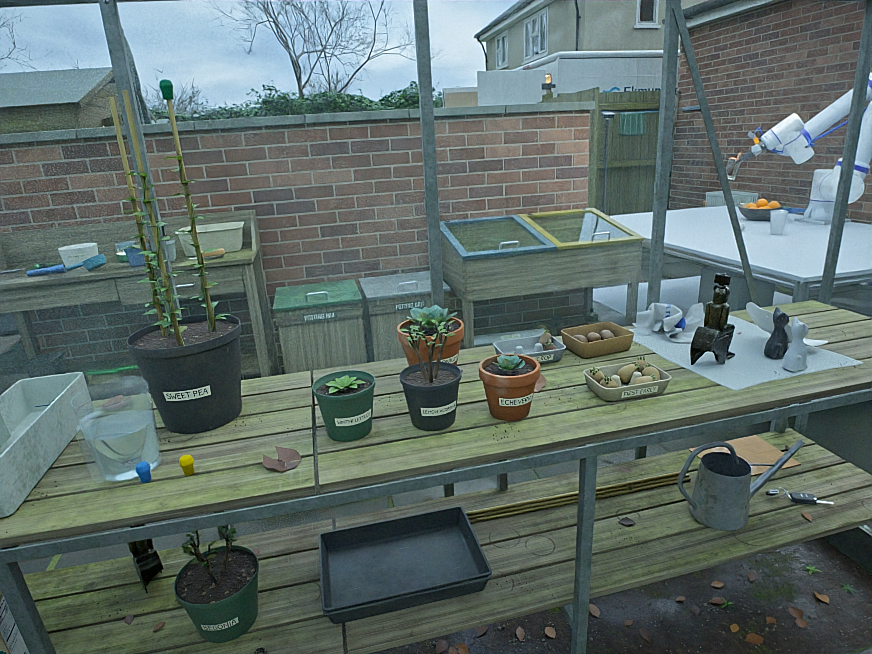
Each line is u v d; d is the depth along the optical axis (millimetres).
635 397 1072
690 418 997
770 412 1034
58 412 1001
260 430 1042
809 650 1374
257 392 1210
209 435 1034
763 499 1423
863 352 1219
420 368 1058
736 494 1292
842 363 1169
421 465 897
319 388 1001
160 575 1288
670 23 1271
